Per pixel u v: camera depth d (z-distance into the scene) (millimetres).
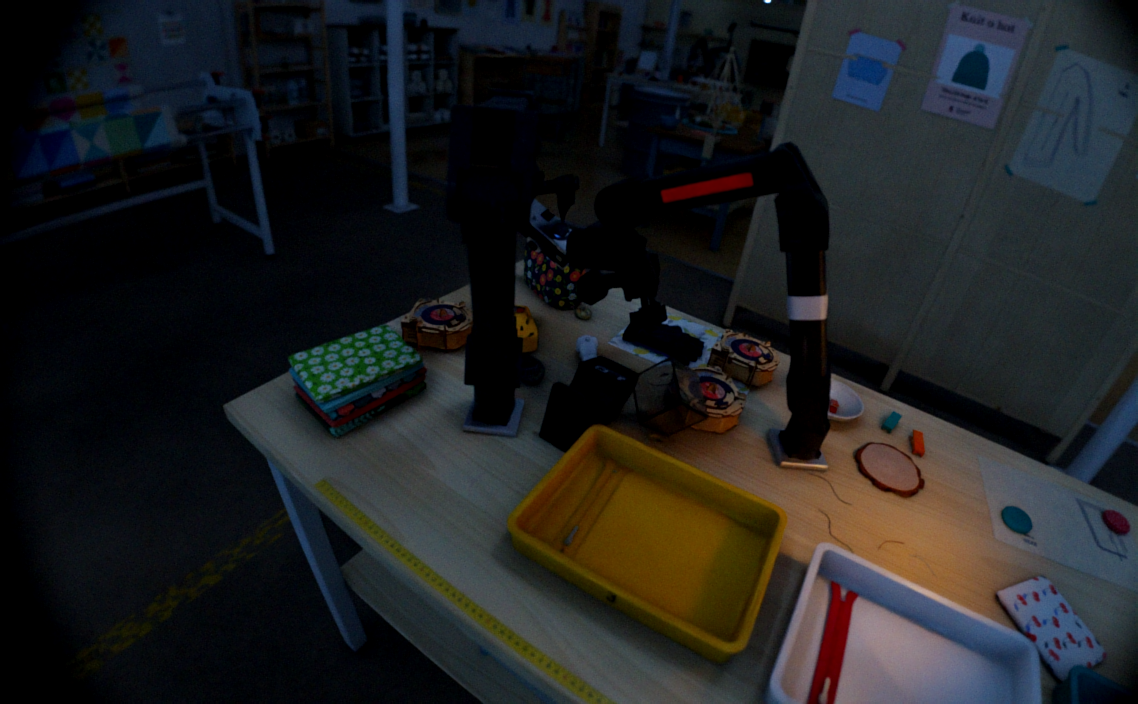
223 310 2316
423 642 942
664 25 9700
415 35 5698
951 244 1987
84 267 2508
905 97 1854
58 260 2544
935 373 2244
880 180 2045
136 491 1397
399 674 1125
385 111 5901
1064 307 1821
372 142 5431
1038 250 1801
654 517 648
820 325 654
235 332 2180
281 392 755
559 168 5180
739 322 2833
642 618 518
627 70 10073
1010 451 849
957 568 621
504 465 697
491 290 597
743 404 804
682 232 3965
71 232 2881
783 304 2533
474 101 7107
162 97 3740
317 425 708
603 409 759
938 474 778
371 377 709
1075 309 1798
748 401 887
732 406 801
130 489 1397
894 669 495
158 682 973
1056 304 1835
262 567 1288
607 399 761
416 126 5958
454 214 500
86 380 1759
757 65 9218
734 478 728
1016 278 1891
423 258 3036
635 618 525
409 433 723
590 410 764
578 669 478
